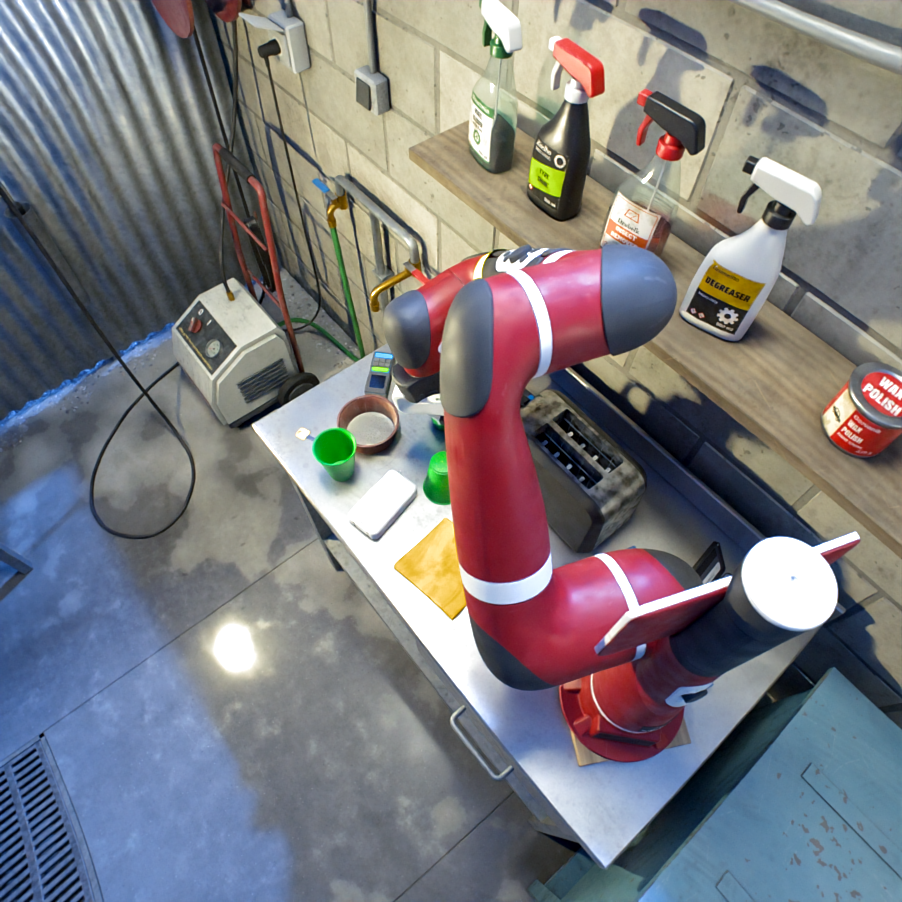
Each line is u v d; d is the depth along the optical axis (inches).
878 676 44.67
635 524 47.80
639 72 33.15
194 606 78.05
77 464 88.36
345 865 63.59
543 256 29.23
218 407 85.12
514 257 30.58
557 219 38.00
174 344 87.13
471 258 37.12
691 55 30.32
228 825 65.22
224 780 67.62
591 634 28.20
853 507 28.28
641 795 37.99
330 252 86.80
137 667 73.82
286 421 52.16
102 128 72.27
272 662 74.70
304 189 81.51
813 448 29.65
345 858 63.94
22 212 69.76
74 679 72.72
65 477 87.20
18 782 67.35
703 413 44.56
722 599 22.64
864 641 43.69
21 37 62.29
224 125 82.71
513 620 26.79
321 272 94.76
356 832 65.33
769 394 31.30
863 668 45.46
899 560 37.25
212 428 92.06
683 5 29.03
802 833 35.50
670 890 33.93
